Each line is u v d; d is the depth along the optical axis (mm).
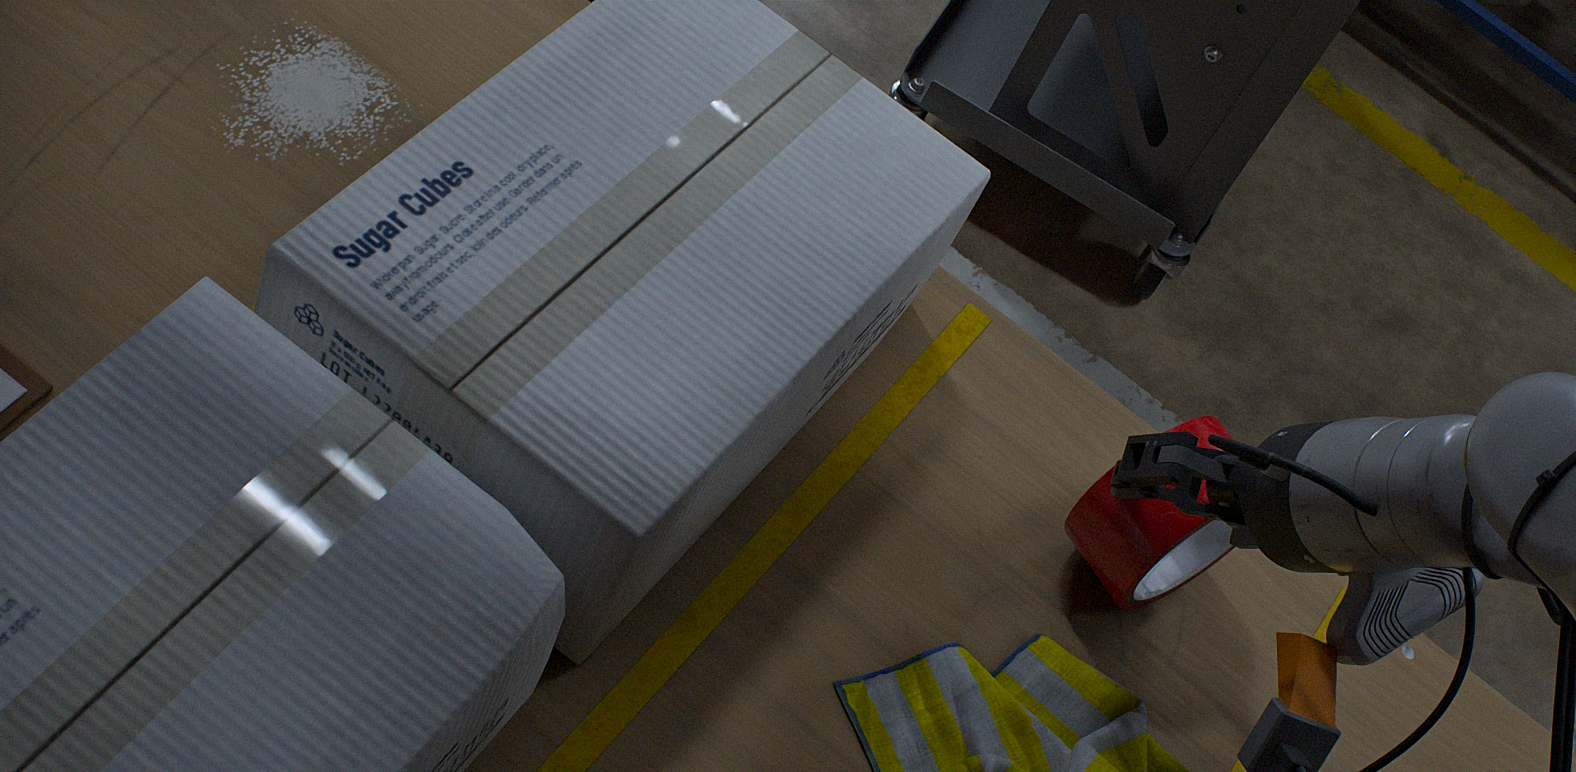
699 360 1113
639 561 1073
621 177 1170
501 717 1065
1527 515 866
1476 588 1070
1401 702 1298
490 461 1064
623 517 1041
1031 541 1279
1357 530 1013
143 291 1179
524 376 1071
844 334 1171
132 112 1249
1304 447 1058
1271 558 1094
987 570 1256
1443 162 3047
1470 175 3050
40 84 1239
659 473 1064
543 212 1138
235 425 1001
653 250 1147
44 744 881
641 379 1094
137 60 1273
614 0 1249
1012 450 1316
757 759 1133
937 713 1179
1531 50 2999
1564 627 898
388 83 1326
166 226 1209
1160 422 2568
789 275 1168
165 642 925
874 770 1150
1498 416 899
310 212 1249
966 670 1187
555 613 1033
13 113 1220
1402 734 1284
